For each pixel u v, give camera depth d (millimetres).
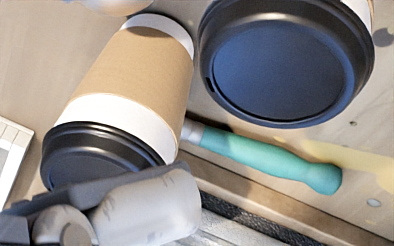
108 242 106
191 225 127
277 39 254
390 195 477
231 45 260
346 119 433
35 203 106
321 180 456
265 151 454
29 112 506
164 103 361
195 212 129
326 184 456
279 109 280
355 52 252
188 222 126
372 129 434
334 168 458
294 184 493
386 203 484
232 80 273
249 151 454
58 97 485
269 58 261
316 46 252
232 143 454
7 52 463
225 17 254
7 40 454
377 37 380
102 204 107
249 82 272
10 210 108
